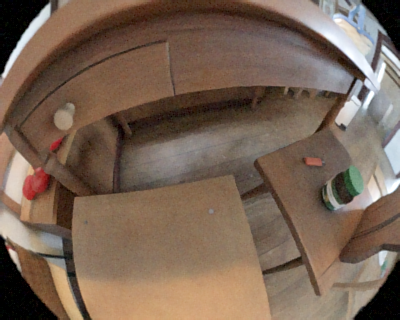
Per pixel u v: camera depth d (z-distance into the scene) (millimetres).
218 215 229
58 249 293
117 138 850
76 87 113
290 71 201
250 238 203
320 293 101
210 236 207
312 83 236
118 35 87
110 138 743
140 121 971
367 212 164
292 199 239
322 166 281
